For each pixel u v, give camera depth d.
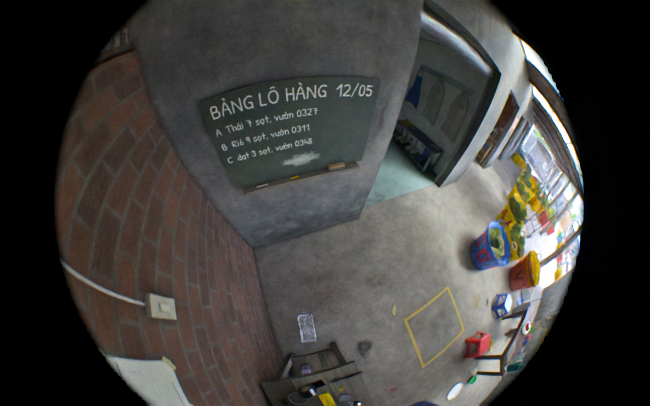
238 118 0.618
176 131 0.523
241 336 0.675
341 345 1.164
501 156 3.364
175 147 0.578
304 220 1.603
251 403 0.288
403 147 2.893
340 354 0.814
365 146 1.037
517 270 1.079
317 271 1.628
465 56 0.621
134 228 0.270
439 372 0.747
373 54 0.539
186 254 0.540
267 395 0.413
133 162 0.288
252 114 0.631
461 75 1.254
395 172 2.527
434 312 1.271
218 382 0.261
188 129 0.551
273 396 0.414
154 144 0.411
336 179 1.252
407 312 1.323
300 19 0.347
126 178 0.254
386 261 1.685
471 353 0.747
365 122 0.872
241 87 0.522
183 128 0.533
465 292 1.335
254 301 1.164
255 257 1.687
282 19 0.330
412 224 1.963
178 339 0.256
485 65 0.605
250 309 1.006
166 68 0.281
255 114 0.637
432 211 2.088
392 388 0.767
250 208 1.177
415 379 0.782
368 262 1.685
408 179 2.448
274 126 0.723
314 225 1.767
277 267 1.637
